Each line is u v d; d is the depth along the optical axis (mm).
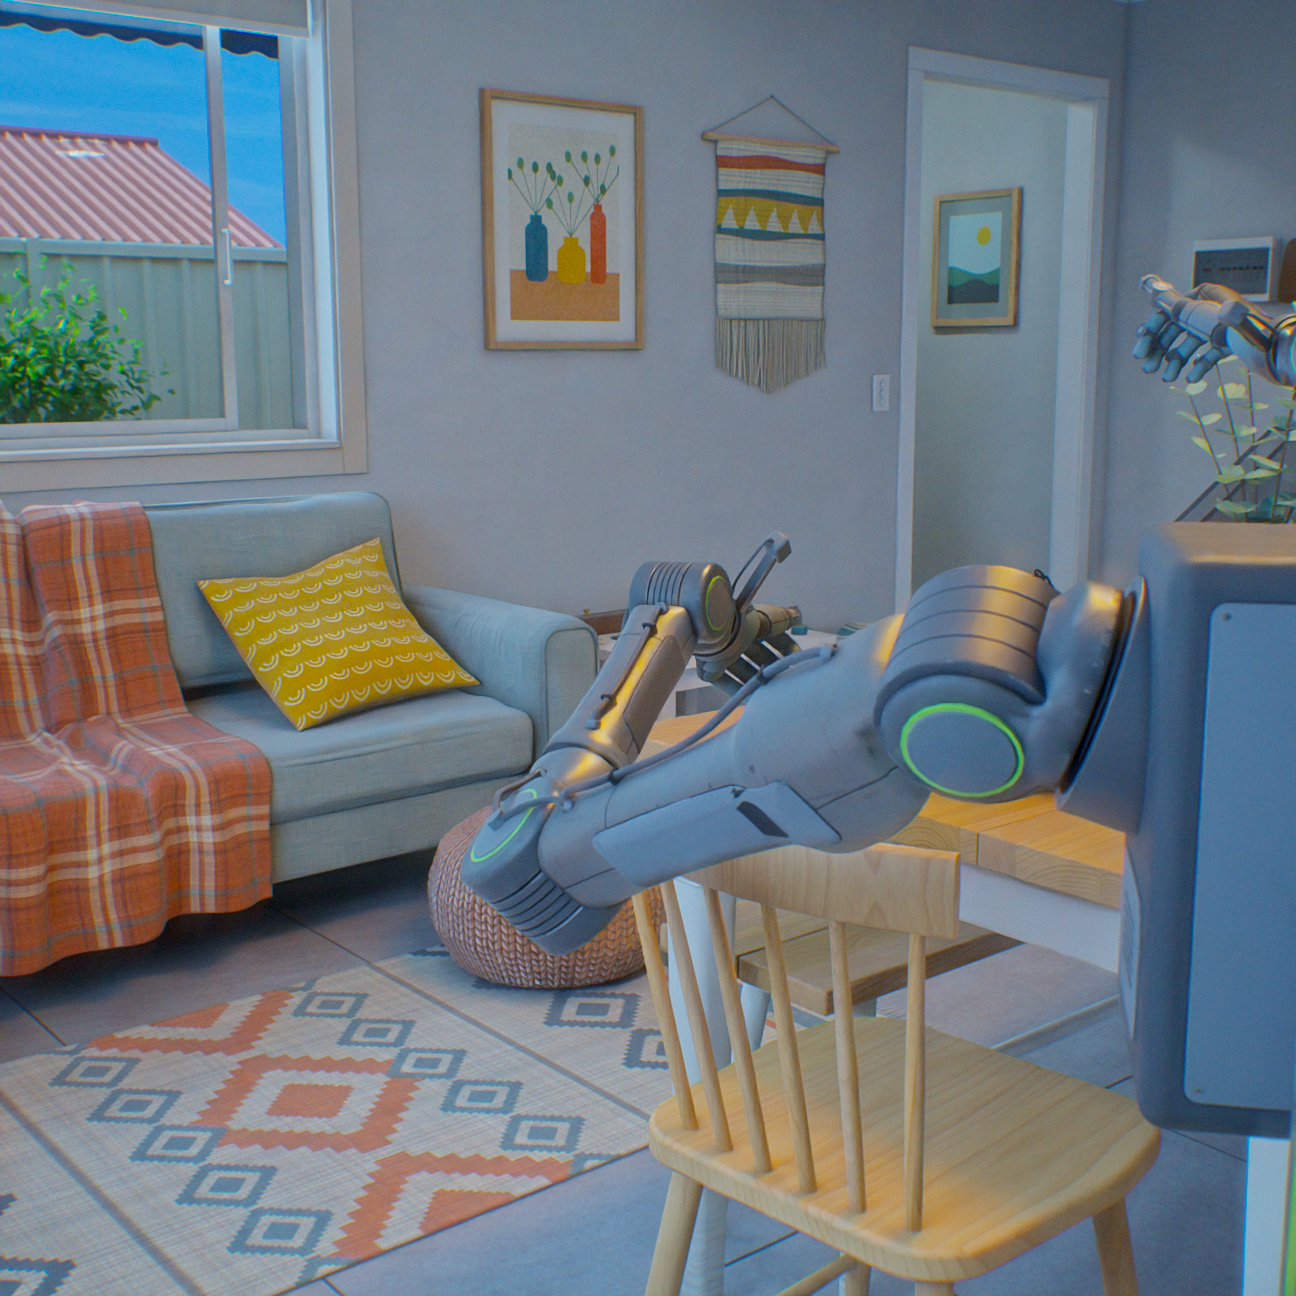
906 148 5175
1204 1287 2086
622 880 1143
